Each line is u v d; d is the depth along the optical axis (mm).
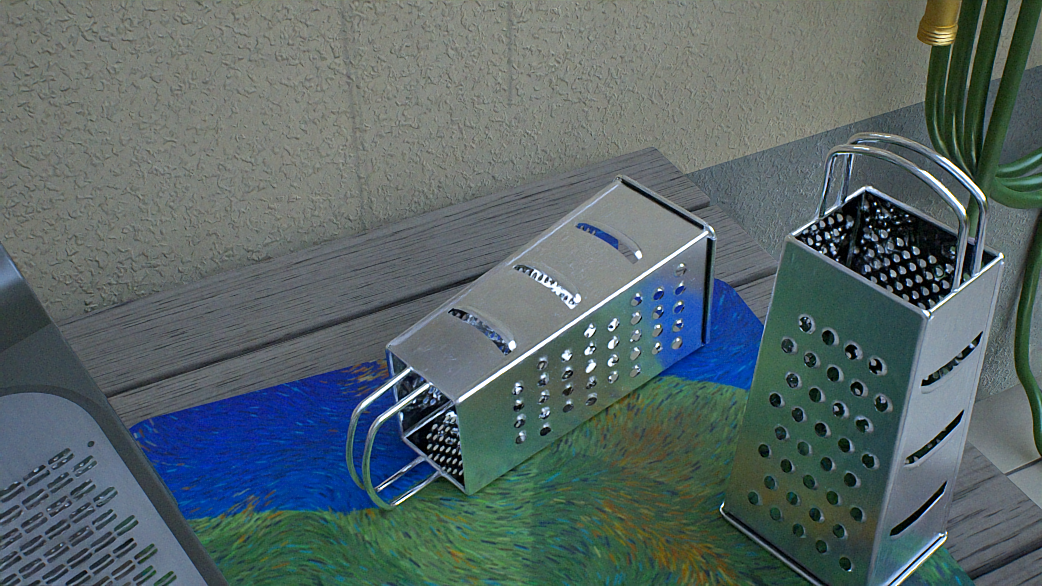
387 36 843
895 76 1094
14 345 464
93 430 496
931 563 656
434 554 662
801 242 561
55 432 487
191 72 793
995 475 707
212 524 678
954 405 592
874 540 602
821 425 702
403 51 855
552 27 900
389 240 873
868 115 1107
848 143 560
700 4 950
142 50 771
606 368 718
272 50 810
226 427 733
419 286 835
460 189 946
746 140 1055
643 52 951
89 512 605
